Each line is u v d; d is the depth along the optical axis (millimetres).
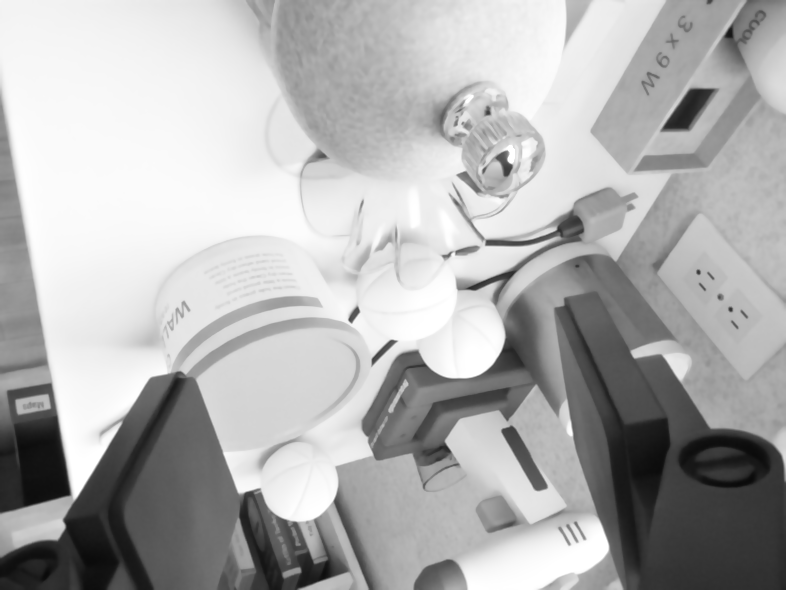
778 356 553
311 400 466
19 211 1306
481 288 600
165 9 323
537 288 570
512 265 593
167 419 120
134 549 102
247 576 1417
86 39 319
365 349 442
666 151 505
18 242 1355
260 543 1546
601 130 493
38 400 1507
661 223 632
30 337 1548
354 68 136
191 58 345
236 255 435
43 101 332
